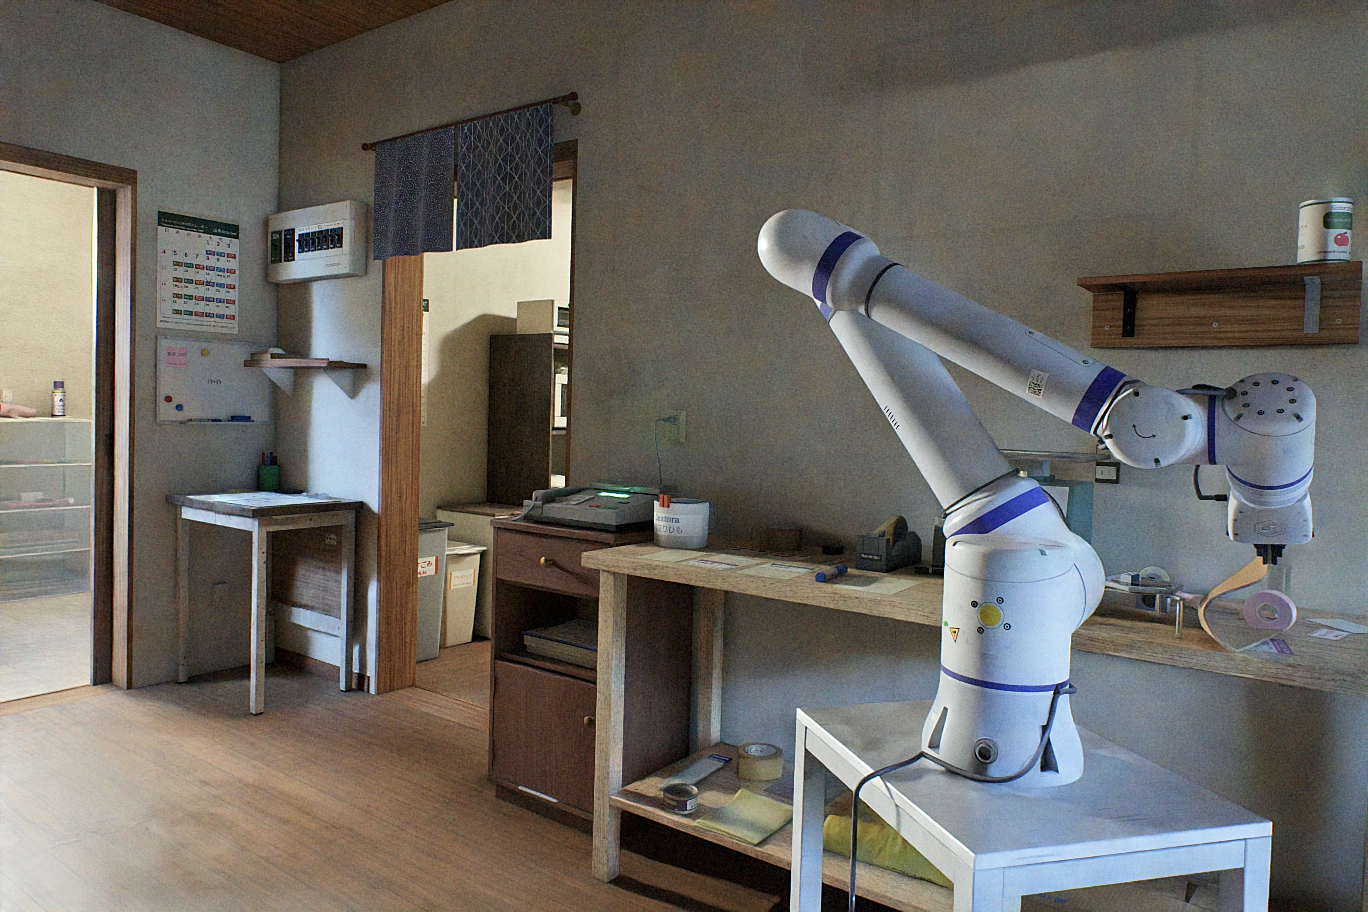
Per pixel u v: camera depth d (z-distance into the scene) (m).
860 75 2.245
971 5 2.082
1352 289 1.658
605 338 2.741
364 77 3.436
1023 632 1.124
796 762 1.381
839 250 1.327
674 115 2.581
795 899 1.375
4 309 5.049
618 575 2.104
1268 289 1.734
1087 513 1.756
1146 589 1.463
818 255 1.339
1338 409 1.687
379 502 3.405
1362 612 1.669
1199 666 1.374
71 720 3.069
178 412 3.503
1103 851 0.974
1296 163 1.722
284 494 3.592
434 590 3.901
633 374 2.678
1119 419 1.112
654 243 2.628
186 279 3.509
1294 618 1.465
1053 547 1.152
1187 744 1.838
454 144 3.032
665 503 2.207
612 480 2.549
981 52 2.069
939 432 1.383
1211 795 1.101
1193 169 1.822
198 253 3.541
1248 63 1.766
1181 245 1.836
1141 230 1.879
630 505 2.351
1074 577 1.220
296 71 3.705
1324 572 1.702
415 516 3.535
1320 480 1.704
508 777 2.501
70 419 4.974
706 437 2.526
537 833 2.354
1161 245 1.857
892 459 2.205
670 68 2.588
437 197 3.086
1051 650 1.132
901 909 1.689
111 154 3.285
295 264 3.584
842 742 1.243
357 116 3.464
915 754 1.207
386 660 3.447
